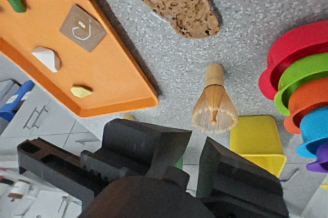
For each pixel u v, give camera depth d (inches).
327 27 8.21
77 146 38.54
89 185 3.79
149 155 3.77
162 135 3.91
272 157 16.86
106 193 2.66
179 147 5.42
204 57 11.98
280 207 2.86
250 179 3.20
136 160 3.91
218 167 3.34
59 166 4.07
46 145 4.32
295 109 7.84
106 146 4.08
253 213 2.76
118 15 10.70
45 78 15.69
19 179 58.20
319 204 27.75
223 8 9.45
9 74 76.66
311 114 7.26
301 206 32.41
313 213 31.23
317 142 8.10
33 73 14.84
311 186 24.99
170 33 11.07
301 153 7.74
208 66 12.32
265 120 14.88
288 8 8.88
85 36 11.74
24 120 53.85
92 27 11.16
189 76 13.41
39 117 51.29
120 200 2.37
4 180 60.54
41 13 11.16
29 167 3.96
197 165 25.39
